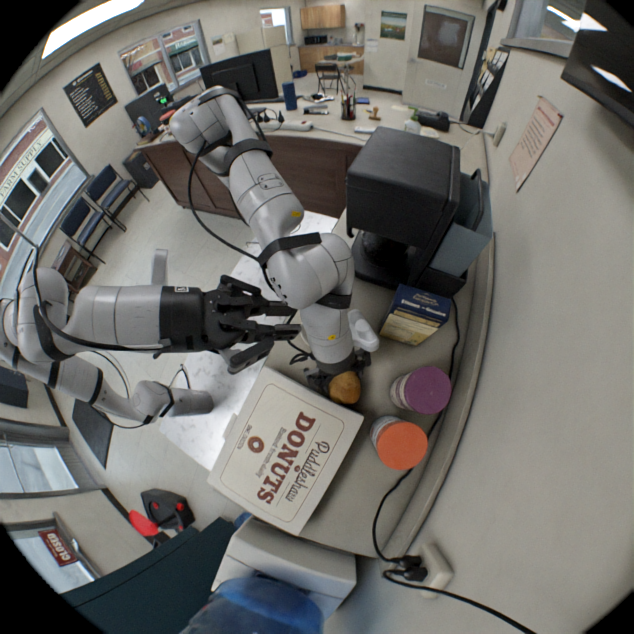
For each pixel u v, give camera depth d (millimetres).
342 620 227
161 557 384
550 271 303
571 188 246
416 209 346
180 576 340
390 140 364
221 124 238
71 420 1123
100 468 999
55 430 858
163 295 184
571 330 220
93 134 1129
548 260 314
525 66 342
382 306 621
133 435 1193
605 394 127
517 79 435
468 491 287
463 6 734
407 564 219
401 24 1769
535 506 141
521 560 95
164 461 1147
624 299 129
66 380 209
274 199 237
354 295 633
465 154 829
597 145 151
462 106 2143
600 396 134
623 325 125
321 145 882
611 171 135
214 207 1767
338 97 1090
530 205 407
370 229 435
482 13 714
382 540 386
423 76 1976
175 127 203
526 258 399
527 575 70
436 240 392
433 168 331
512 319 403
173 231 1924
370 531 400
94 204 1699
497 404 347
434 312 390
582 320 202
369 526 406
